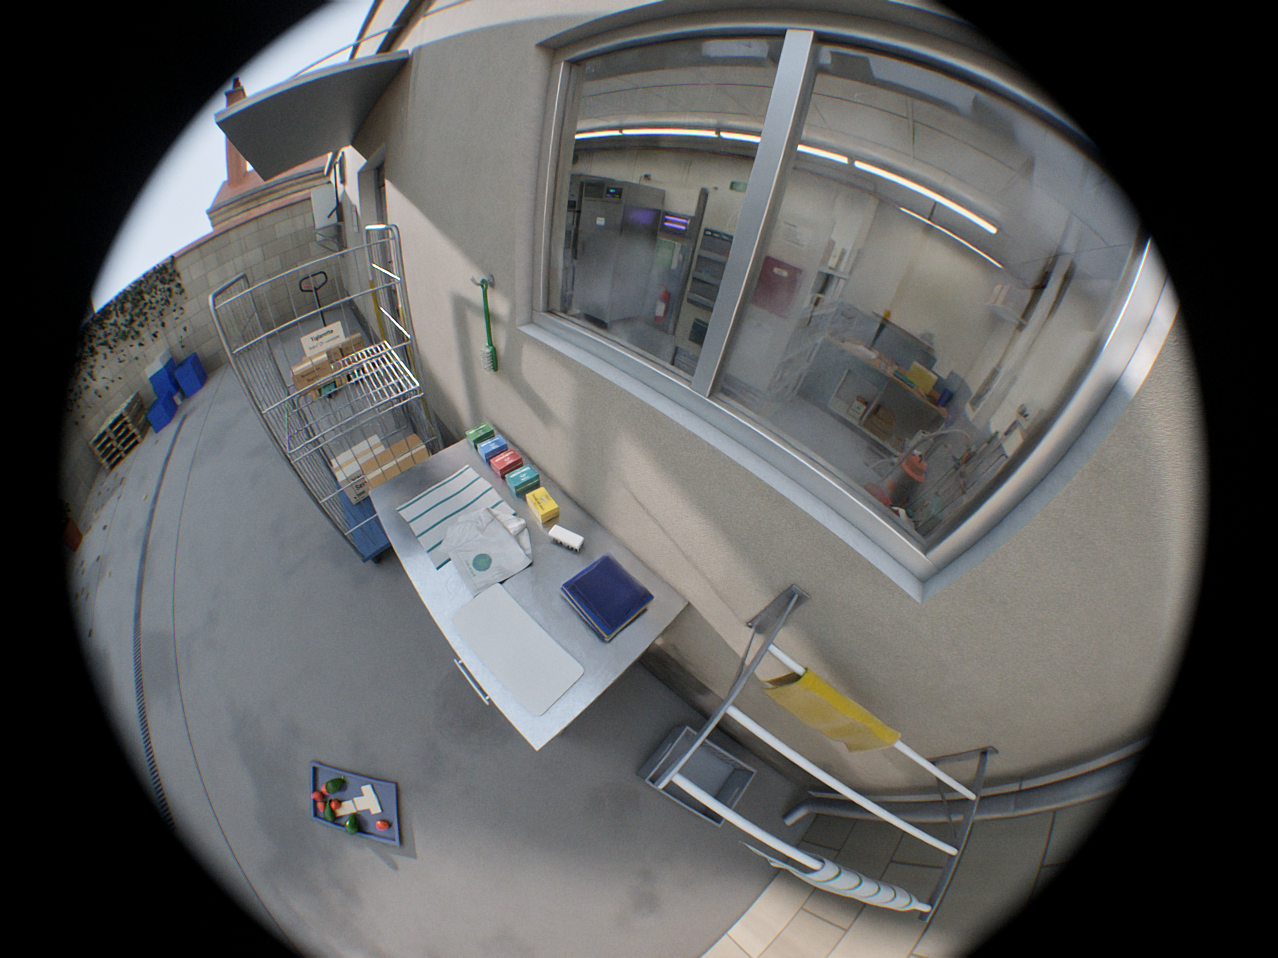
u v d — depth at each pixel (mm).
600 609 769
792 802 1047
